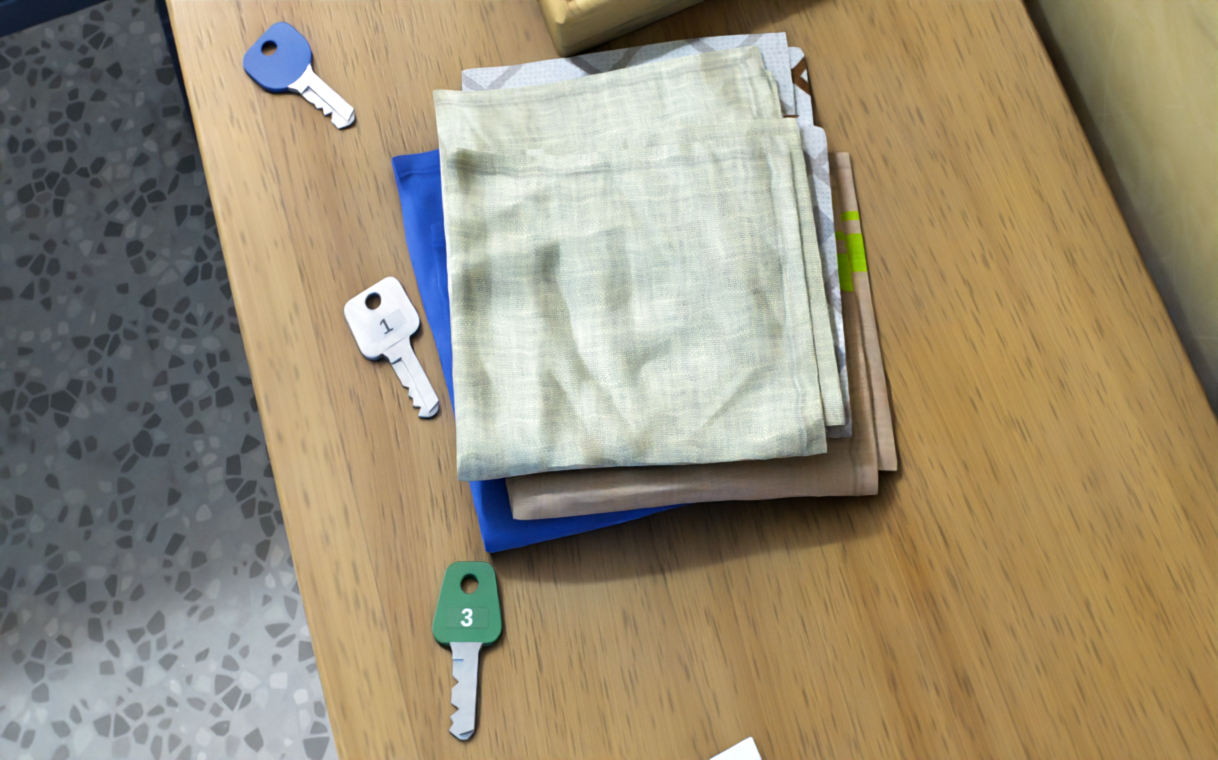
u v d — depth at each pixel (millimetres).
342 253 770
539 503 700
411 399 742
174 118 1895
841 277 747
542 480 704
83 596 1690
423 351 750
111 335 1798
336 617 706
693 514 715
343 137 793
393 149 790
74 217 1854
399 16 817
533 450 700
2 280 1829
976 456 718
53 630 1679
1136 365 730
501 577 709
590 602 703
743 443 702
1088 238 754
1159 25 725
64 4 1700
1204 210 725
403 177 775
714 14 808
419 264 761
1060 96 782
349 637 703
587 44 801
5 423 1766
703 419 707
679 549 710
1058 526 705
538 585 707
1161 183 755
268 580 1686
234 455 1739
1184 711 674
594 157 762
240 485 1726
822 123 783
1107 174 802
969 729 675
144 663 1661
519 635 699
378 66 807
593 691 689
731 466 706
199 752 1625
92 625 1678
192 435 1750
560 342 727
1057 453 717
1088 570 697
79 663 1664
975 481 714
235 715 1637
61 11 1704
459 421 709
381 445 734
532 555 712
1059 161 769
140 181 1867
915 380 733
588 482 701
